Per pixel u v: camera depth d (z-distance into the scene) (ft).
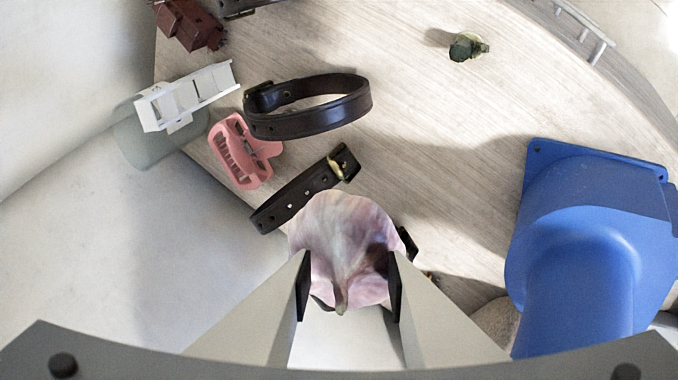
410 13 0.878
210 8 1.197
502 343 0.977
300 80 1.115
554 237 0.713
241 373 0.175
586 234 0.658
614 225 0.620
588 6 2.425
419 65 0.946
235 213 1.682
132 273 1.326
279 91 1.100
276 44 1.144
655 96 1.675
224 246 1.556
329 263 0.517
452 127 0.992
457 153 1.025
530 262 0.775
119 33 1.427
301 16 1.042
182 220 1.564
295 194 1.030
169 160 1.745
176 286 1.366
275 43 1.144
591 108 0.745
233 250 1.559
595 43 1.597
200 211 1.625
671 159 0.658
